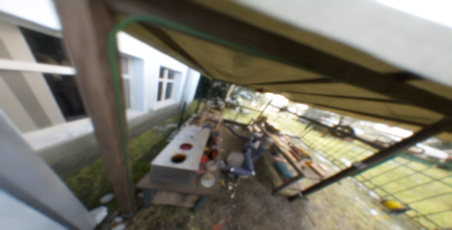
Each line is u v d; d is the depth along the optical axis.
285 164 1.889
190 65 0.993
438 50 0.199
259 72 0.834
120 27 0.220
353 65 0.343
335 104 1.814
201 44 0.499
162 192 1.025
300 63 0.320
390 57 0.201
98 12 0.201
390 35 0.184
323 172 1.399
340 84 0.737
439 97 0.484
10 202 0.266
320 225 1.301
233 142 2.697
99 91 0.269
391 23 0.176
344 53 0.345
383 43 0.189
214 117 2.255
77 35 0.205
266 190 1.571
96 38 0.214
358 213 1.649
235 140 2.836
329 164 3.077
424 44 0.193
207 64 0.955
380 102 1.085
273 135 2.268
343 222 1.428
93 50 0.220
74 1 0.180
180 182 0.740
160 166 0.625
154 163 0.616
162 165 0.619
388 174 3.662
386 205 1.884
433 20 0.179
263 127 2.635
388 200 1.872
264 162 2.243
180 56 0.745
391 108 1.123
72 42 0.211
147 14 0.223
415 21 0.177
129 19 0.213
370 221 1.570
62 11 0.186
